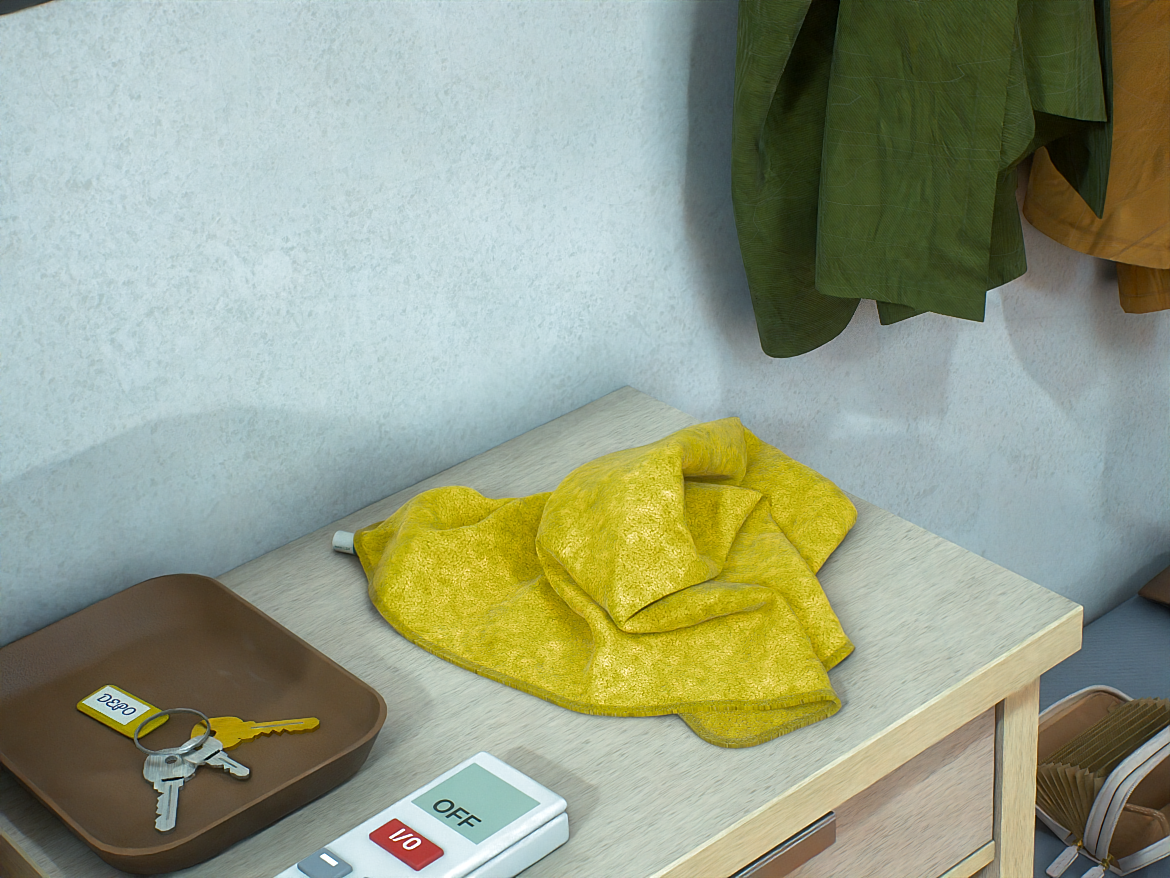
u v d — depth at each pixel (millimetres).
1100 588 1619
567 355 1177
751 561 1026
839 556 1045
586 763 919
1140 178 1313
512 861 852
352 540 1072
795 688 938
